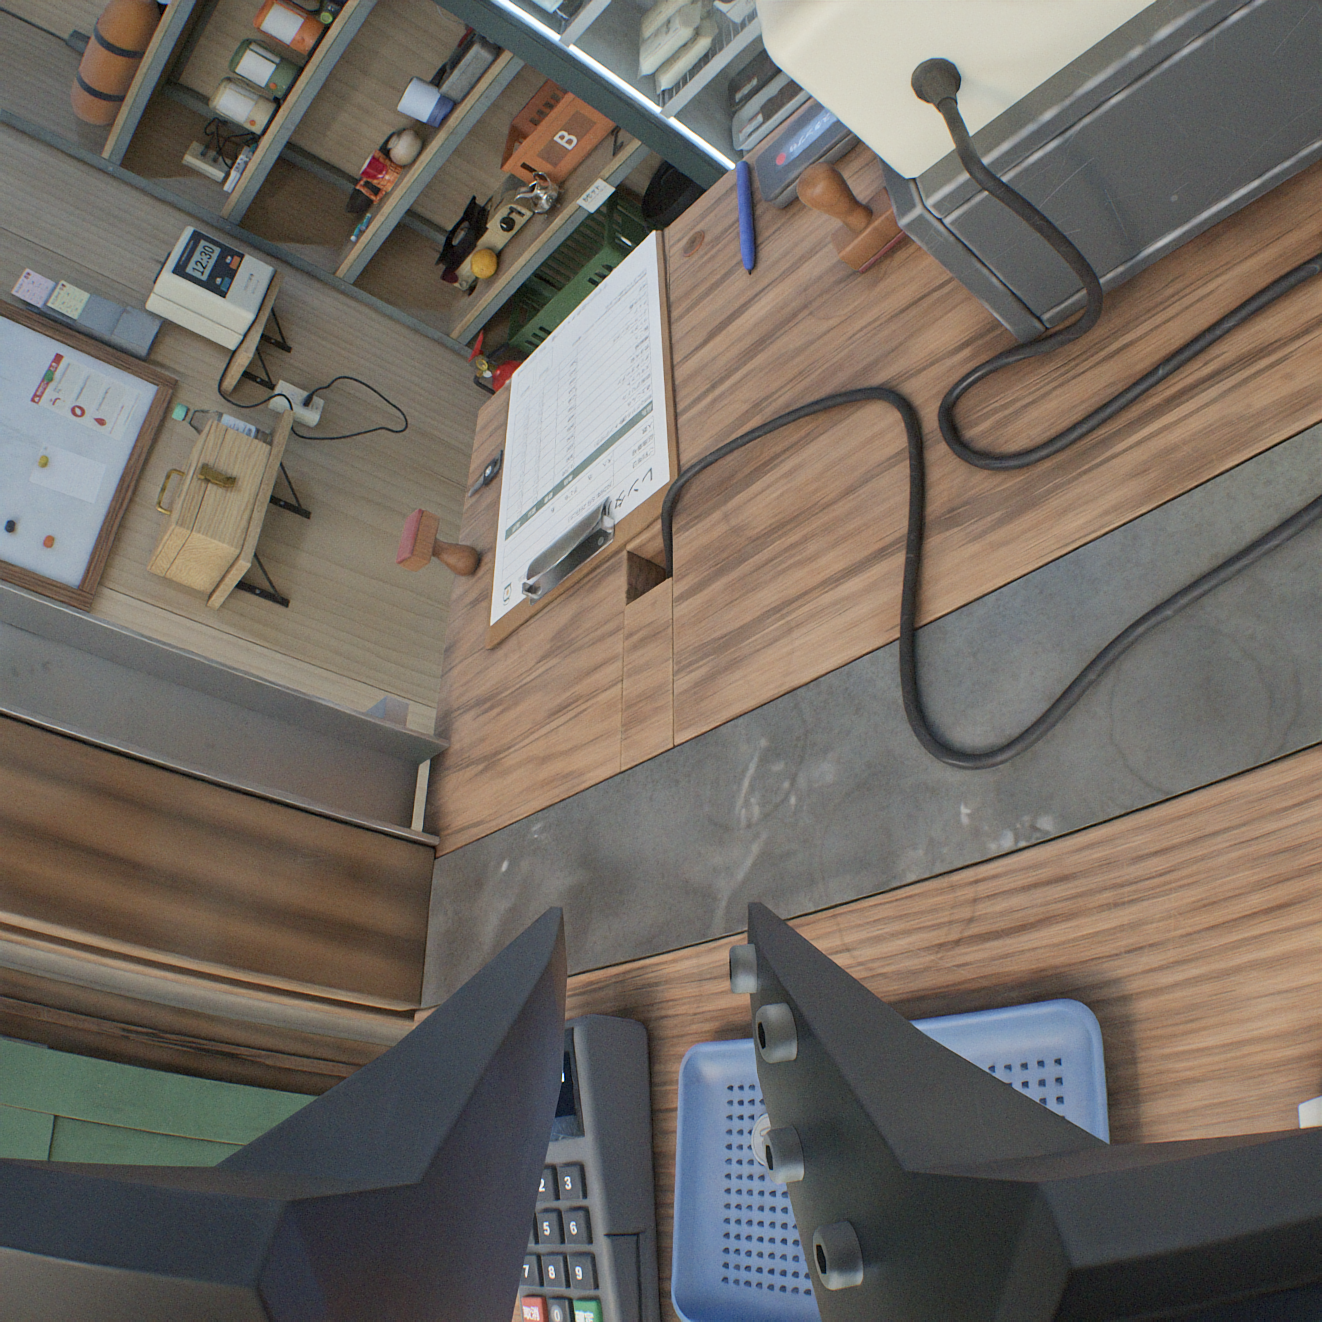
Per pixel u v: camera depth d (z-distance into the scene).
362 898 0.647
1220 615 0.309
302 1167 0.066
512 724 0.678
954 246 0.374
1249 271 0.339
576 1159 0.410
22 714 0.534
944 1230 0.057
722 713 0.507
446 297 2.737
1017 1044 0.308
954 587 0.414
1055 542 0.379
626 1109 0.424
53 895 0.510
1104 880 0.311
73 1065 1.293
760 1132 0.374
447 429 2.528
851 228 0.524
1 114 1.877
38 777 0.531
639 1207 0.401
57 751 0.545
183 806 0.588
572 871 0.558
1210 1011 0.265
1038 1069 0.299
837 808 0.420
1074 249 0.326
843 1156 0.079
